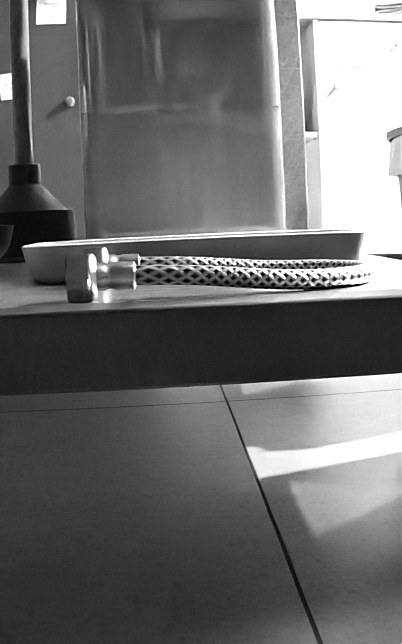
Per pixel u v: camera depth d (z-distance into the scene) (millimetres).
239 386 835
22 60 857
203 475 546
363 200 2192
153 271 364
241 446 613
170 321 247
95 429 683
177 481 535
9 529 454
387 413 687
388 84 2143
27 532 449
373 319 251
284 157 952
